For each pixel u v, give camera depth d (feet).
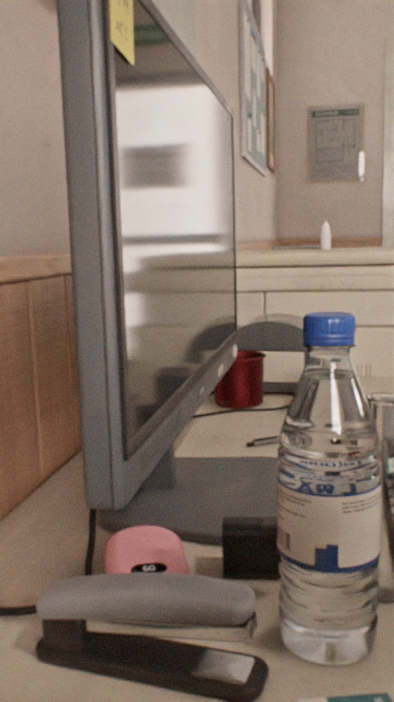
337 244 14.480
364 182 14.187
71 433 2.753
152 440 1.579
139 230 1.448
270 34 12.831
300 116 14.215
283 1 13.906
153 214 1.563
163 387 1.667
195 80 2.052
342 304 4.314
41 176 2.523
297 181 14.446
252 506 2.082
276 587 1.665
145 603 1.287
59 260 2.596
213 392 3.727
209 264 2.309
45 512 2.172
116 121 1.272
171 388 1.752
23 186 2.374
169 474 2.240
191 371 2.010
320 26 13.849
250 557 1.685
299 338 3.612
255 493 2.187
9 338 2.212
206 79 2.211
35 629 1.513
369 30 13.684
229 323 2.789
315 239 14.536
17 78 2.324
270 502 2.109
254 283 4.400
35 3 2.464
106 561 1.690
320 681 1.309
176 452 2.750
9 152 2.268
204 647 1.385
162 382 1.656
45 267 2.467
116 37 1.266
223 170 2.610
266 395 3.703
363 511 1.303
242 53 8.100
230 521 1.713
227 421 3.196
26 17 2.391
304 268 4.332
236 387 3.392
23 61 2.369
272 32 12.930
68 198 1.286
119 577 1.381
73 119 1.252
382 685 1.292
